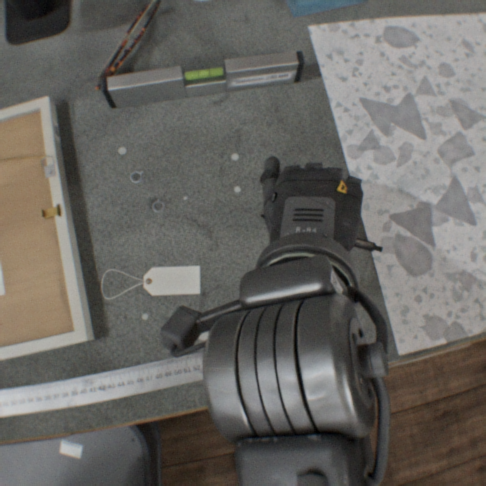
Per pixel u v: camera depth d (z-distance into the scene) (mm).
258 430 185
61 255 436
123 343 445
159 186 480
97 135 490
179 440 1214
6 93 497
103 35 517
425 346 455
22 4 483
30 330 426
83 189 476
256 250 470
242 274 464
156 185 480
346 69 519
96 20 522
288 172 318
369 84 516
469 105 517
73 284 431
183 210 476
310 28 529
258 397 180
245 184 485
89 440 974
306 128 502
